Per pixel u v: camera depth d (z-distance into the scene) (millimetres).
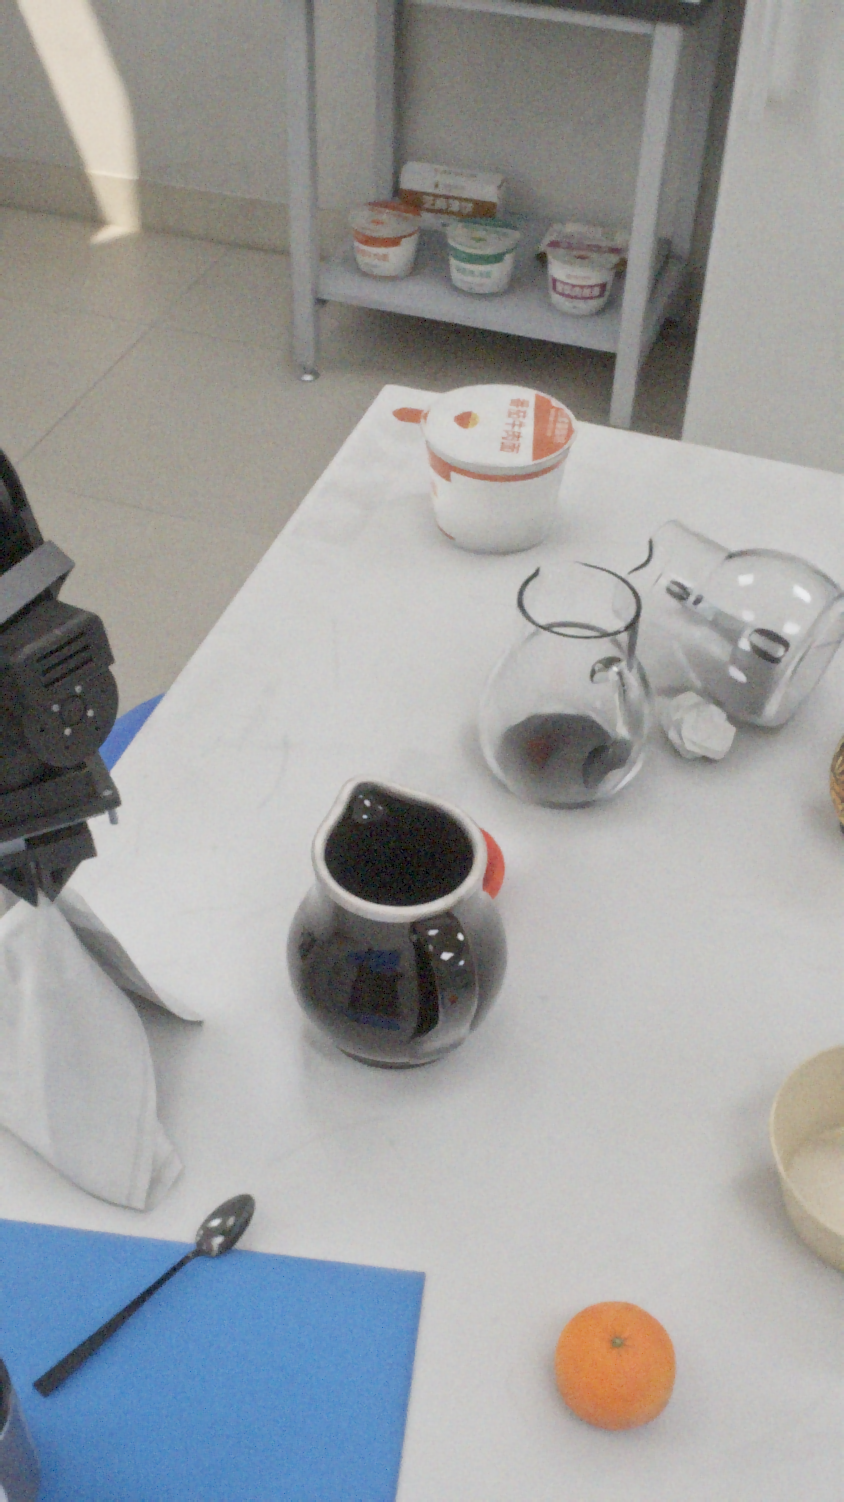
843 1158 961
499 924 990
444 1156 960
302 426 2936
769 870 1140
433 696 1271
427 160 3211
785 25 2201
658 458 1537
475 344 3179
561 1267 907
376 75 3071
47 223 3548
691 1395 853
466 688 1279
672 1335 878
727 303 2501
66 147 3461
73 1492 805
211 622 2504
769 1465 825
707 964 1075
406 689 1276
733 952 1083
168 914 1096
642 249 2658
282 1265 903
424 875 1049
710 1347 873
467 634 1330
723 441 2664
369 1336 872
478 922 956
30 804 838
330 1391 849
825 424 2581
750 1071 1011
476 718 1253
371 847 1005
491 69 3045
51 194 3545
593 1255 913
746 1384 858
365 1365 860
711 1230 927
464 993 897
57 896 893
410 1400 847
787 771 1217
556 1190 944
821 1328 883
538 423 1383
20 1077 938
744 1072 1010
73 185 3511
